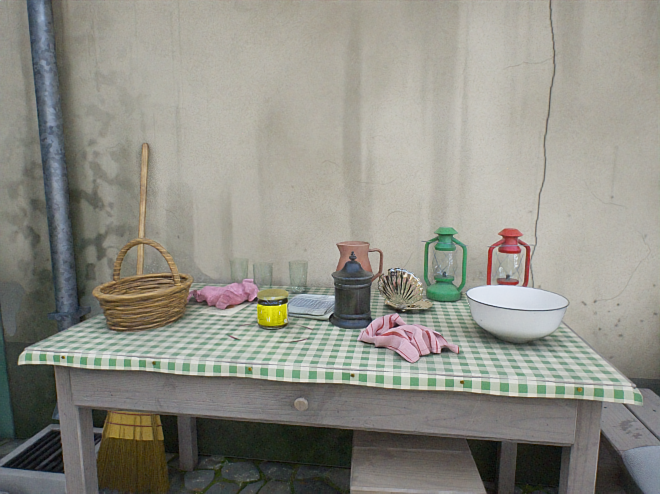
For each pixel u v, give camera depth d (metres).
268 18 1.594
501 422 0.960
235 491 1.675
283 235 1.705
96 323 1.252
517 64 1.503
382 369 0.956
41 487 1.603
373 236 1.658
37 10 1.600
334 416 1.012
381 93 1.578
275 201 1.690
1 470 1.637
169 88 1.682
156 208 1.761
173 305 1.241
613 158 1.505
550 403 0.939
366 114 1.596
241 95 1.648
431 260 1.641
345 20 1.559
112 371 1.076
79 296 1.867
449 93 1.547
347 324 1.208
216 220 1.734
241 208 1.713
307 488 1.690
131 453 1.647
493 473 1.729
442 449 1.179
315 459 1.826
